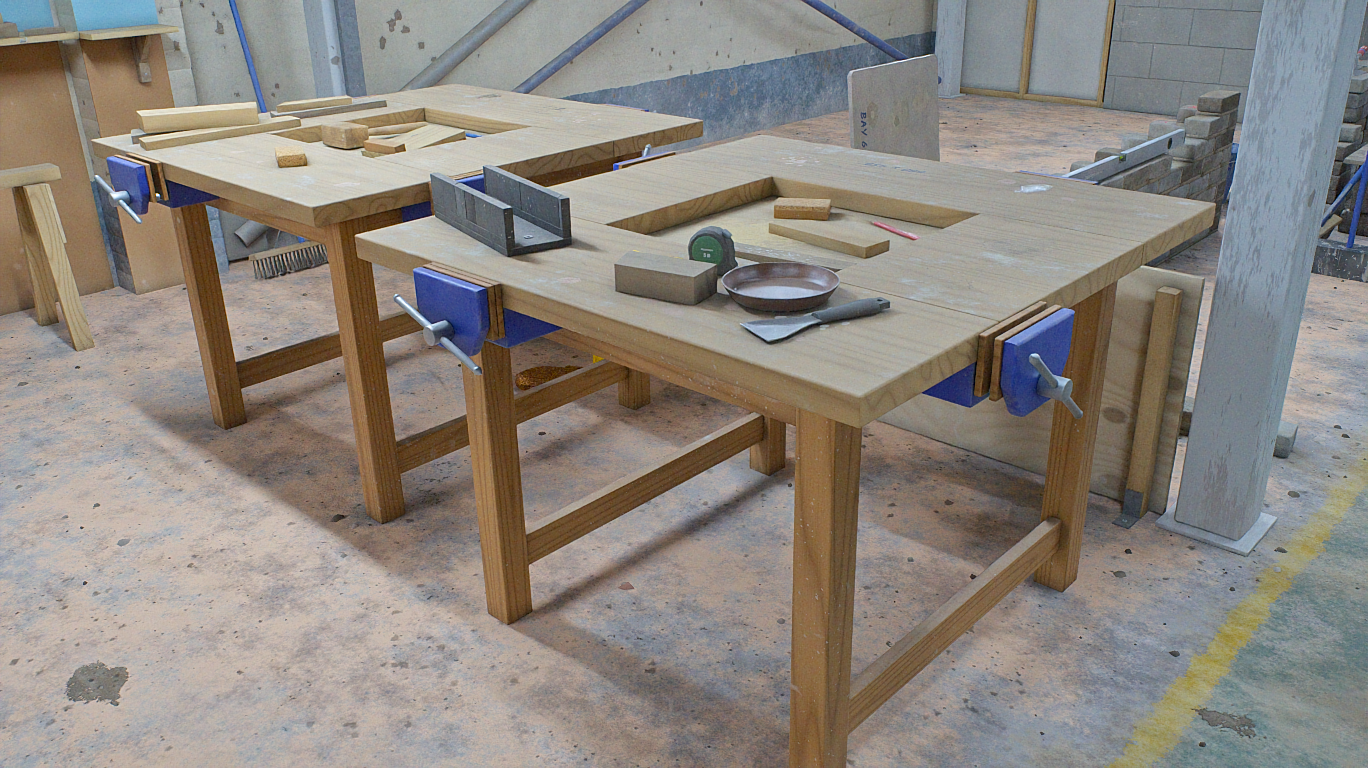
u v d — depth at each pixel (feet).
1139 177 13.507
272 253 14.936
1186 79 23.880
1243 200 7.674
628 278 5.614
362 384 8.532
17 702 7.083
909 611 7.782
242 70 15.339
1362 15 7.231
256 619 7.854
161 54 13.955
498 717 6.860
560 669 7.275
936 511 9.028
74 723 6.889
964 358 5.017
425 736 6.717
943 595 7.950
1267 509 8.950
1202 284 8.132
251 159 8.835
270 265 14.943
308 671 7.309
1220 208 16.021
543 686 7.121
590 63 19.865
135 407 11.237
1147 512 8.945
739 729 6.716
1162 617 7.657
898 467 9.731
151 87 13.968
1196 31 23.458
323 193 7.745
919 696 6.958
